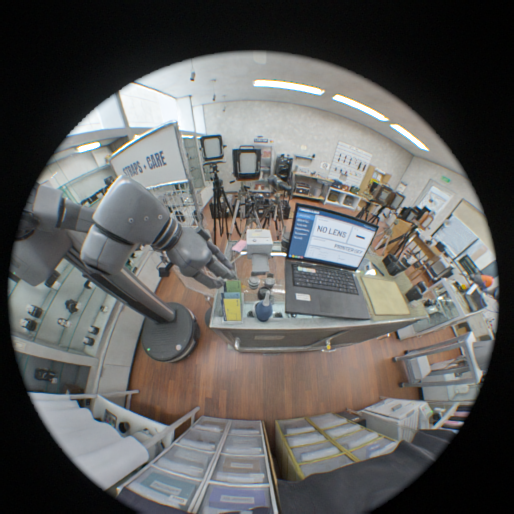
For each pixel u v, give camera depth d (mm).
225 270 278
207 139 696
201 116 1487
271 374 1084
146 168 231
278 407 925
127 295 609
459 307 433
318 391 982
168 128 139
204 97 968
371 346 1170
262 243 468
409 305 431
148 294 735
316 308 408
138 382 945
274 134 1966
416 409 383
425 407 353
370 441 330
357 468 195
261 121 1695
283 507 122
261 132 1939
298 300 423
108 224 92
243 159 768
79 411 215
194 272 231
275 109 1418
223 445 490
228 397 969
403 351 1087
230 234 1557
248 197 1264
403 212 1057
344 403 893
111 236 104
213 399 951
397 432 341
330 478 192
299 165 2627
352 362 1099
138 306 736
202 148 745
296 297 428
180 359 1033
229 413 893
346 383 994
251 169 856
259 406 932
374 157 1859
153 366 1055
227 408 916
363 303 418
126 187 86
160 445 403
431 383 514
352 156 2051
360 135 1506
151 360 1084
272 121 1681
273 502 146
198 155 1928
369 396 889
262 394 989
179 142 168
